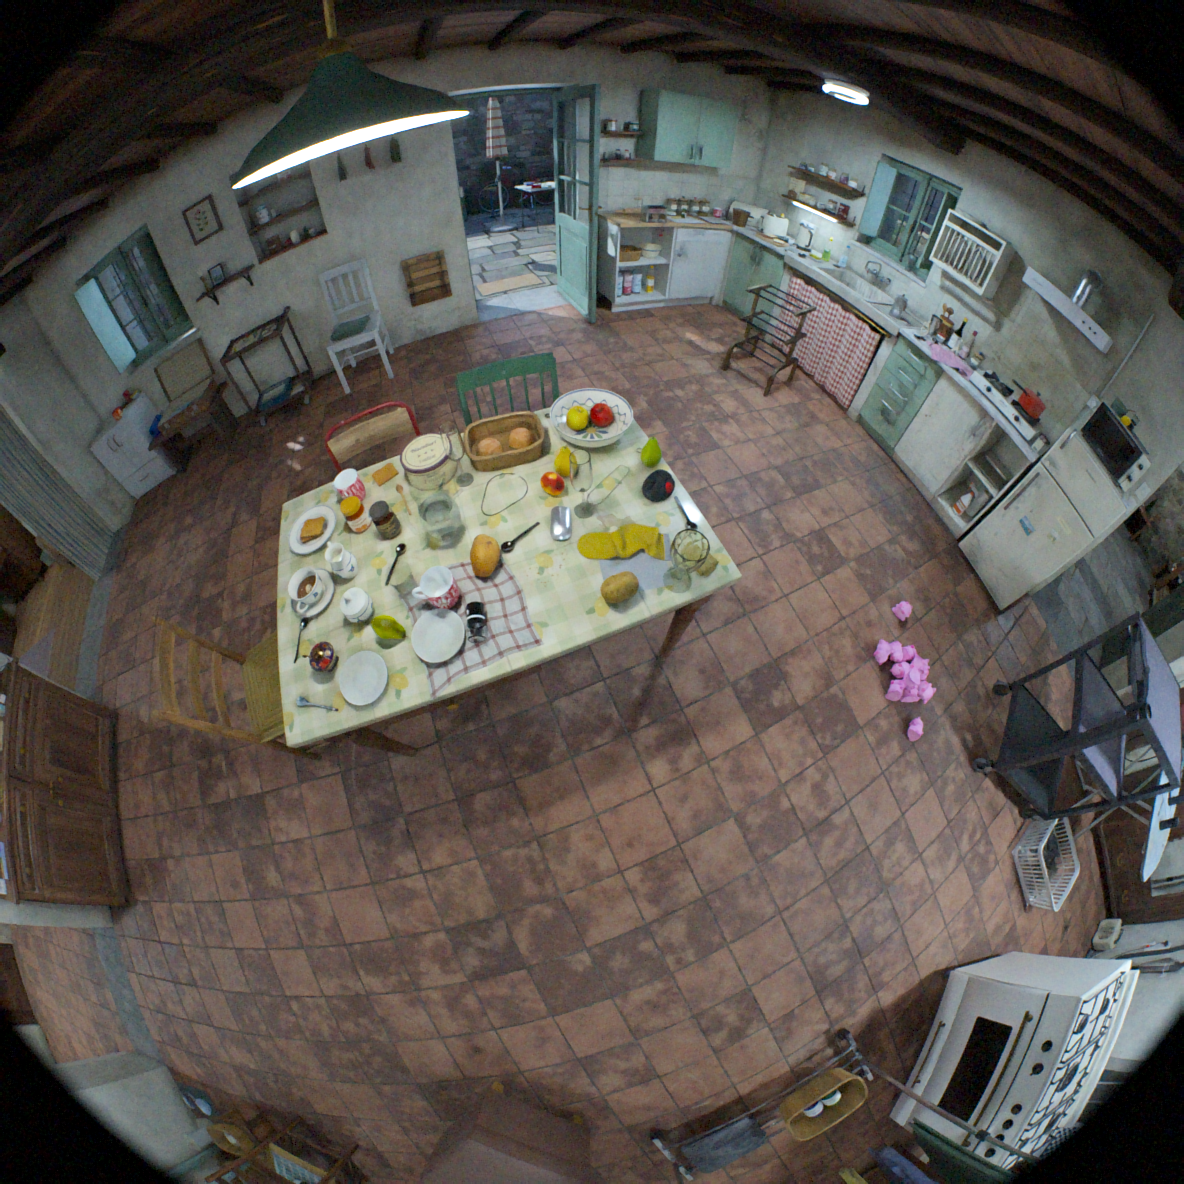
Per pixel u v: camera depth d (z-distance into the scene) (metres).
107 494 1.849
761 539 2.064
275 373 2.643
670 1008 0.985
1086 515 1.082
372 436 1.417
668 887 1.263
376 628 0.898
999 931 0.869
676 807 1.427
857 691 1.645
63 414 1.228
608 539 1.109
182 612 1.754
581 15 0.820
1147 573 2.066
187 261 1.446
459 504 1.170
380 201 1.970
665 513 1.162
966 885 1.076
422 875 1.252
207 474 2.357
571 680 1.688
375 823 1.341
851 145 1.659
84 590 1.768
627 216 2.677
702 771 1.498
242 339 2.134
